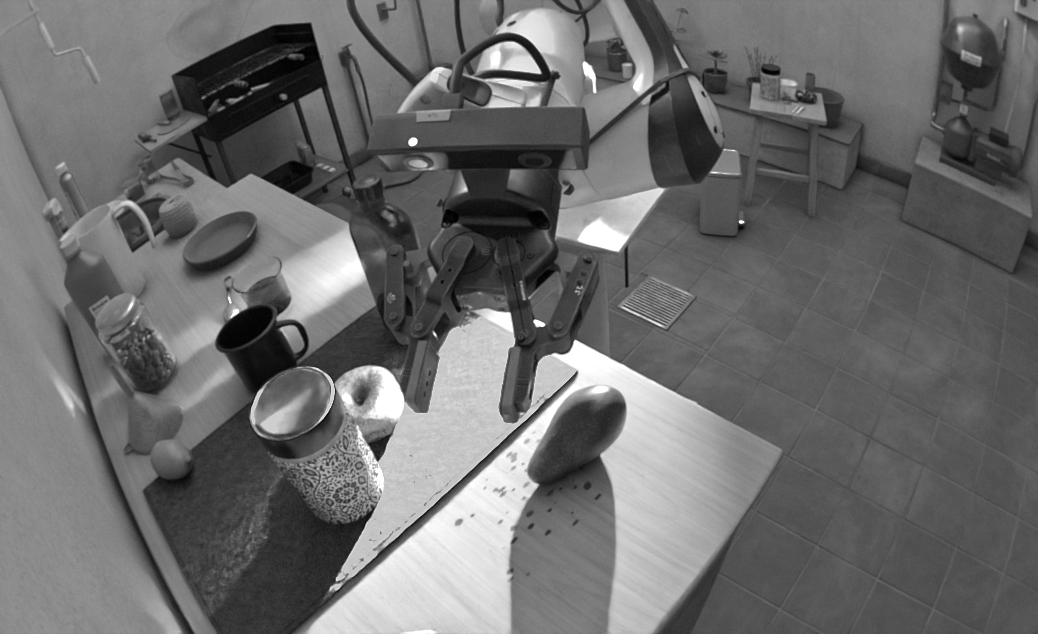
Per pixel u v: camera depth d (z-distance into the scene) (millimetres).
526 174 358
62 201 1929
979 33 1416
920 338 1647
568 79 416
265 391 487
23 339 562
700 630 1152
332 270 863
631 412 595
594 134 453
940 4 1640
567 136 296
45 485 375
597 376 638
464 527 524
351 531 528
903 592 1073
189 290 897
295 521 542
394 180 2910
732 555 1277
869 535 1216
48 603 243
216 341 650
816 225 2173
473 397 636
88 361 802
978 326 1623
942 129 1864
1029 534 1031
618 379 630
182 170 1681
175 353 777
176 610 498
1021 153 1585
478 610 460
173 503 569
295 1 2400
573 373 641
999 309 1655
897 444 1386
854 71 2188
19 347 525
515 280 339
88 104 1854
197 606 476
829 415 1515
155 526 552
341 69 2780
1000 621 897
